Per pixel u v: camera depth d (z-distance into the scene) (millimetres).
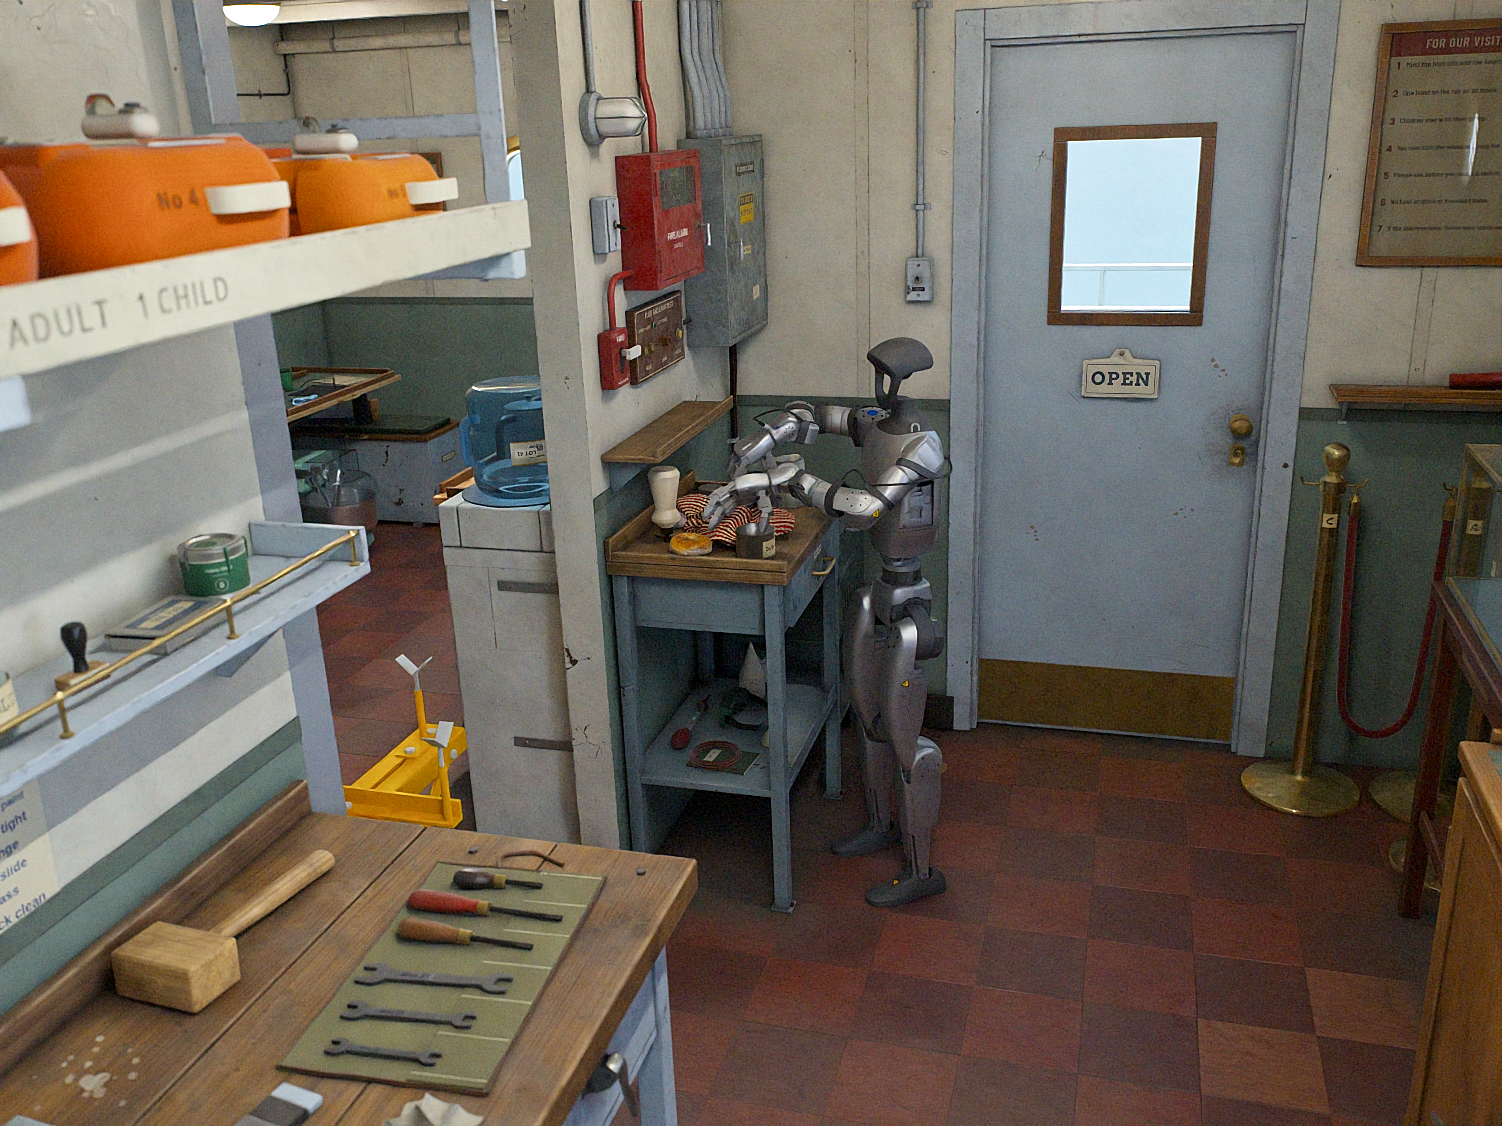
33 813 1425
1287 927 3006
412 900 1628
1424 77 3125
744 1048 2688
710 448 3659
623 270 2958
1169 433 3601
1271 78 3257
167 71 1558
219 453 1685
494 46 1453
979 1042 2679
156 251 1021
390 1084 1349
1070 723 3952
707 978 2909
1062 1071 2590
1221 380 3519
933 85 3441
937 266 3588
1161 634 3788
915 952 2970
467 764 3915
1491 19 3041
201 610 1496
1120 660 3847
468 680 3248
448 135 1502
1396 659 3585
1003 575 3863
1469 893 1861
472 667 3232
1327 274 3326
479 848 1779
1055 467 3718
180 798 1652
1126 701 3881
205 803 1692
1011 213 3530
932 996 2822
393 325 6360
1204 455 3593
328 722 1954
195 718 1670
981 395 3680
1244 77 3273
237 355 1708
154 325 945
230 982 1505
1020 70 3410
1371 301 3318
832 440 3831
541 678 3186
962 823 3491
